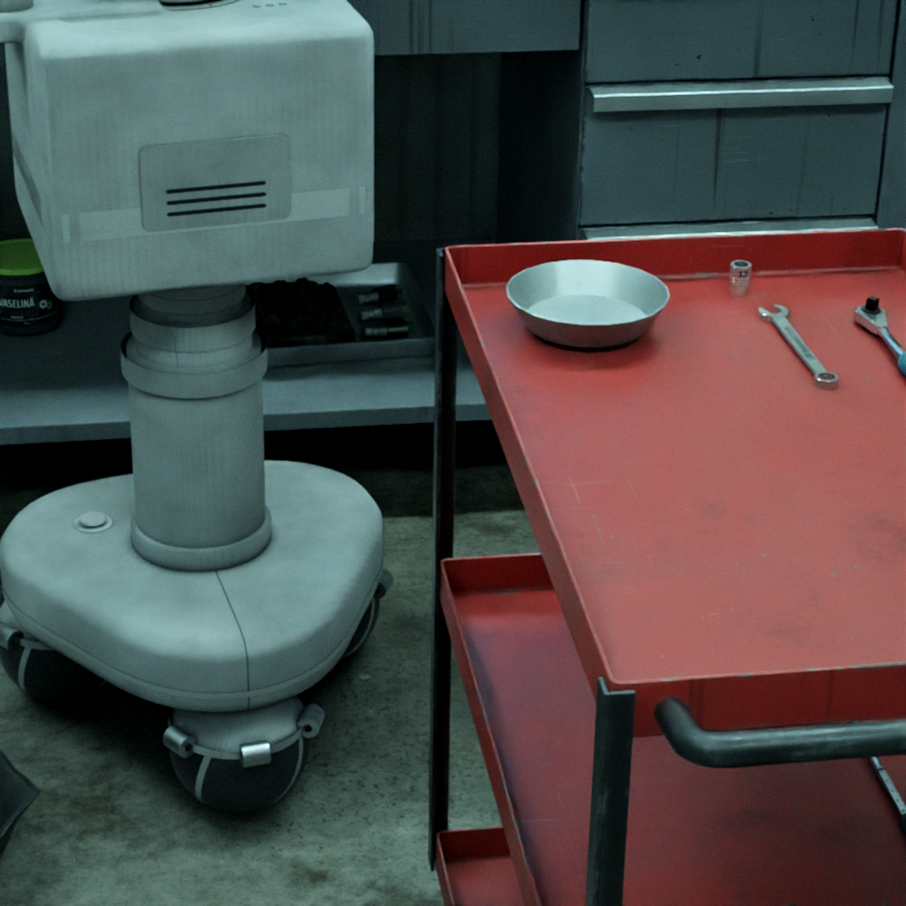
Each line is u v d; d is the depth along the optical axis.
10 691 2.945
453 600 2.175
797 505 1.736
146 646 2.589
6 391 3.291
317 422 3.255
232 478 2.676
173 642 2.578
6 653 2.849
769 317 2.048
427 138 3.816
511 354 1.977
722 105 3.079
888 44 3.110
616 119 3.102
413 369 3.380
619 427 1.852
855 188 3.203
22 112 2.483
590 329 1.950
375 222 3.873
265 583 2.690
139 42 2.319
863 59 3.115
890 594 1.618
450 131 3.817
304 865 2.627
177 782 2.770
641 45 3.059
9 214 3.769
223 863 2.628
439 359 2.129
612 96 3.050
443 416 2.176
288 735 2.641
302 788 2.763
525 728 2.053
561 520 1.709
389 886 2.595
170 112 2.354
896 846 1.903
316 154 2.424
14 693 2.941
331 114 2.408
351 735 2.867
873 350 1.997
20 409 3.239
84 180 2.359
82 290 2.414
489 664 2.149
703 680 1.443
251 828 2.689
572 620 1.555
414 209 3.872
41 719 2.888
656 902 1.832
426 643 3.066
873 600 1.610
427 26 3.007
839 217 3.225
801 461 1.803
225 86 2.359
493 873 2.402
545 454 1.807
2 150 3.717
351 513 2.848
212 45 2.337
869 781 1.987
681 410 1.882
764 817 1.937
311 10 2.424
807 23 3.079
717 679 1.444
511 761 2.006
